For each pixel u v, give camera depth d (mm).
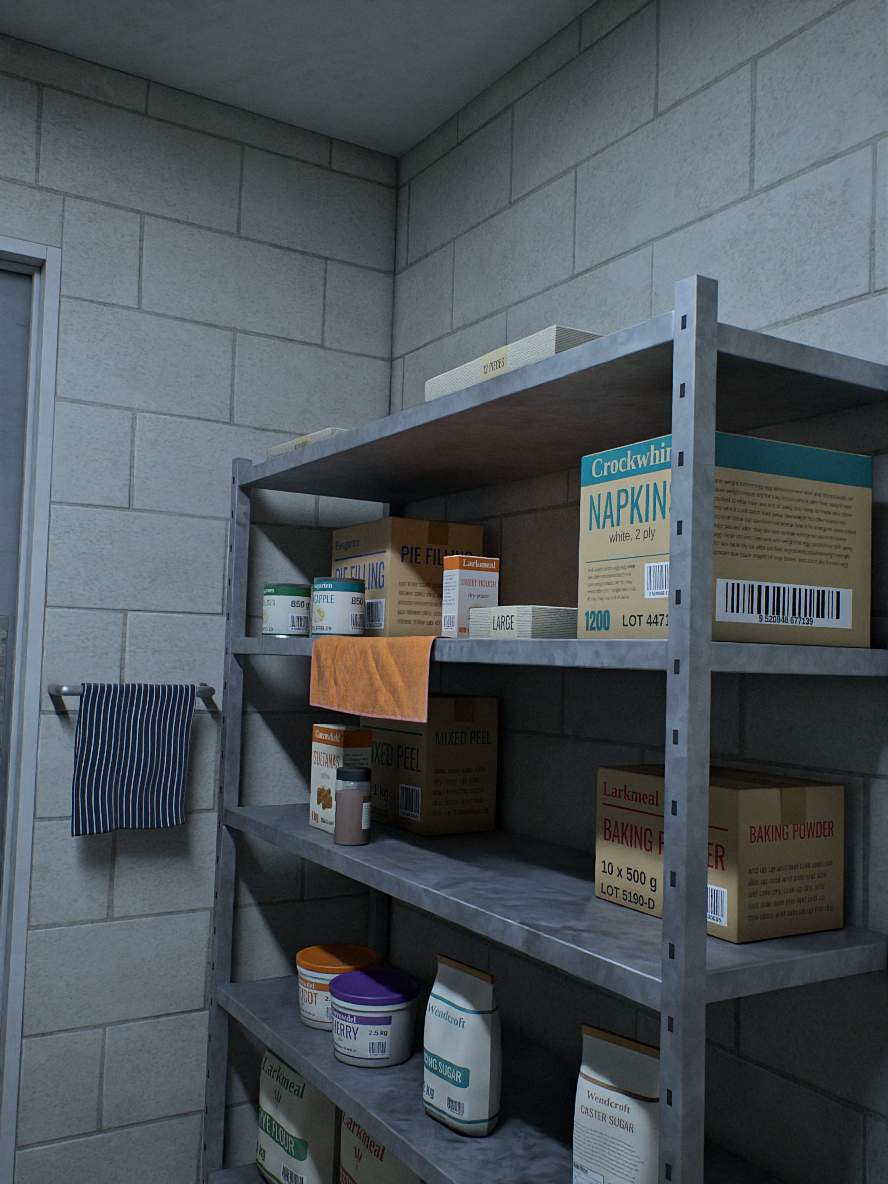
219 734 2420
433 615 2131
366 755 2025
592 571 1410
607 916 1441
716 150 1749
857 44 1525
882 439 1451
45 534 2233
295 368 2541
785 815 1363
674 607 1168
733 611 1265
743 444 1282
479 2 2061
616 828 1518
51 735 2230
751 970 1232
